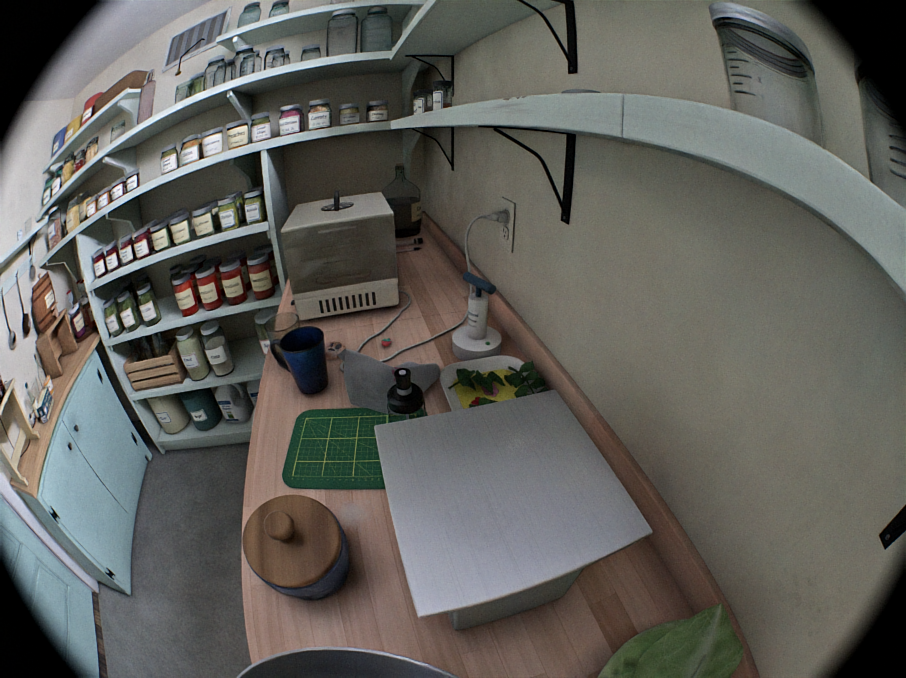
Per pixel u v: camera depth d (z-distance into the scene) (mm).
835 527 117
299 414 631
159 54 614
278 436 583
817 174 55
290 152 1277
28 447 364
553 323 670
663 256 369
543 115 230
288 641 292
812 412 186
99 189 892
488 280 957
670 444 398
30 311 551
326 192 1434
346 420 620
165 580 887
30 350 561
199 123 1022
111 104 504
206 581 972
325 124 1019
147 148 950
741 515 269
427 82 1194
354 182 1447
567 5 332
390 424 359
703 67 199
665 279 374
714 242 288
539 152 582
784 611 140
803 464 191
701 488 340
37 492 281
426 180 1488
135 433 1334
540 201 625
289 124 969
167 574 919
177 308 1280
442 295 1017
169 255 1022
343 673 243
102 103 463
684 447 372
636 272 424
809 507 169
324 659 228
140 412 1328
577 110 191
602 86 368
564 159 516
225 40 674
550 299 665
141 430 1602
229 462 1529
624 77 322
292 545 335
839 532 107
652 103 130
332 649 224
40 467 366
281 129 979
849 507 104
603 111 168
